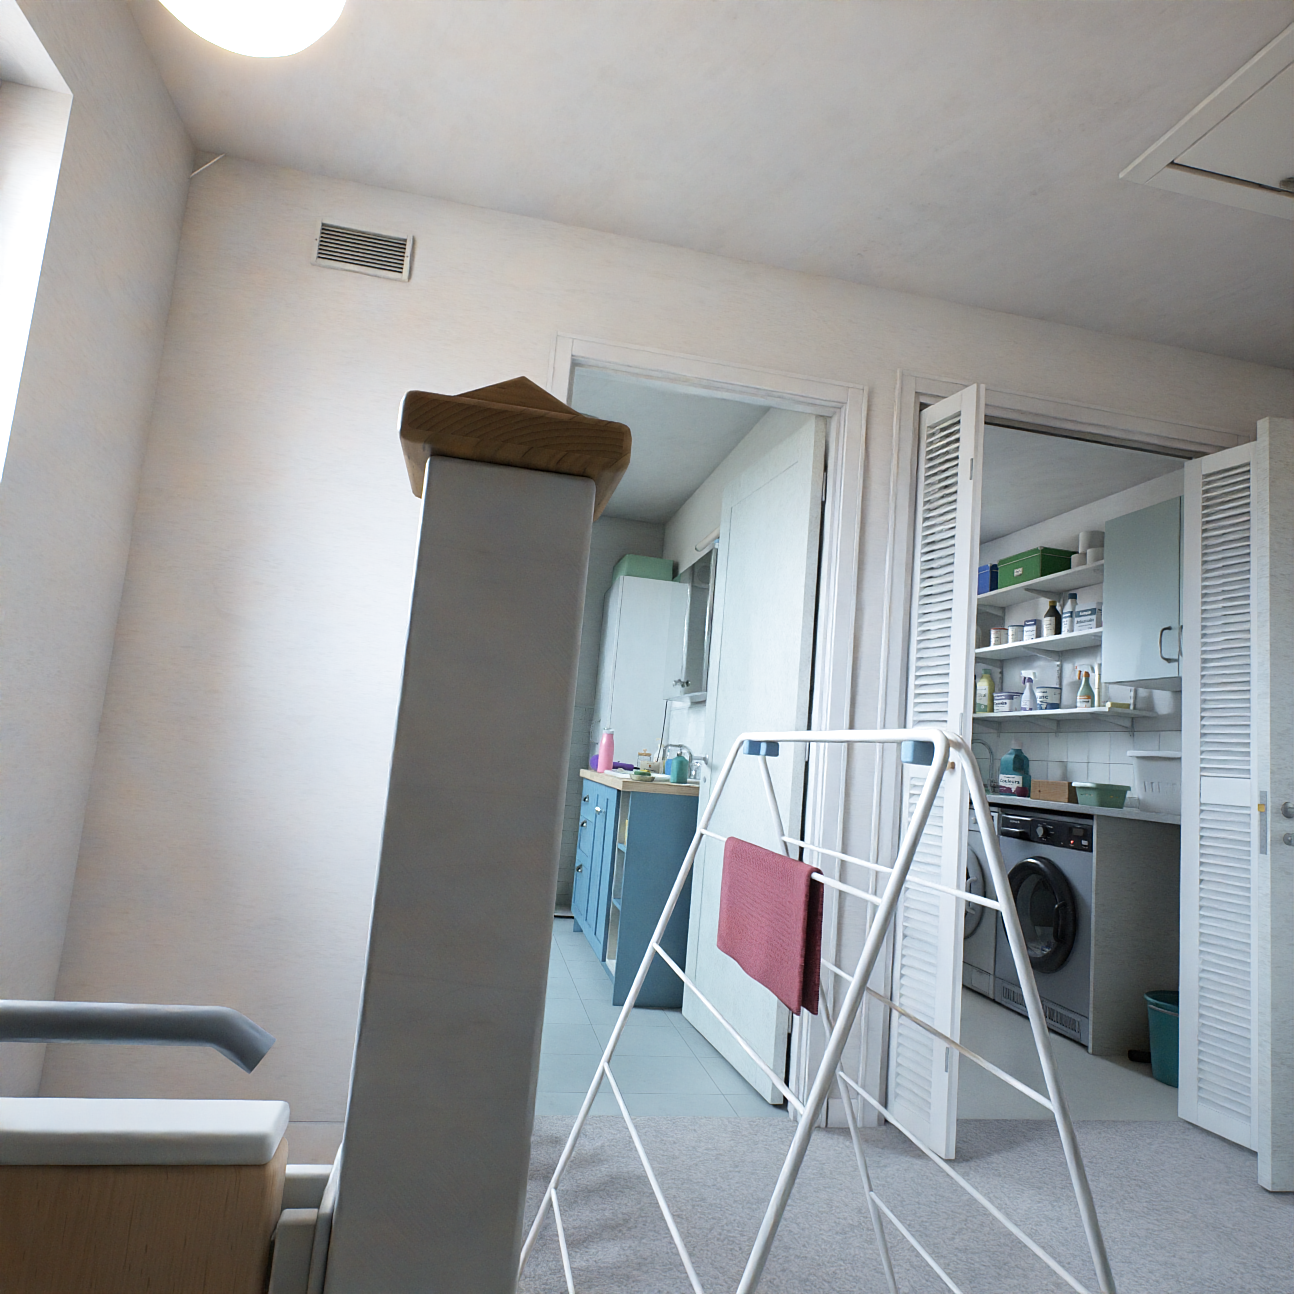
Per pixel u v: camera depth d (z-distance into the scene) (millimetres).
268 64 1964
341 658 2219
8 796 1711
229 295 2260
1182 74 1773
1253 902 2470
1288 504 2376
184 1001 2065
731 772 3007
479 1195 324
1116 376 2779
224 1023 339
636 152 2145
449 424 340
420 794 335
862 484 2561
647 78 1908
